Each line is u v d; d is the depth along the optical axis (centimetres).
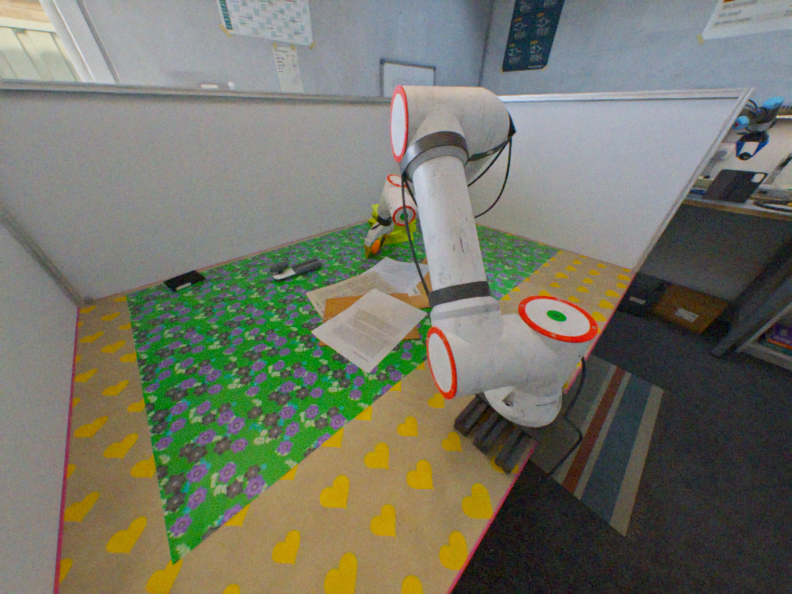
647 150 89.4
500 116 45.7
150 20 116.4
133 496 42.8
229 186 99.0
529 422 48.2
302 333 74.1
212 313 81.2
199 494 43.0
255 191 105.8
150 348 69.2
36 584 32.8
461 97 43.3
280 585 34.8
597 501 104.0
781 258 163.2
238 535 38.9
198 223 97.4
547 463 115.2
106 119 72.6
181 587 34.6
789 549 93.1
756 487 108.5
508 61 237.8
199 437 50.4
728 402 140.3
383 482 44.5
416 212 85.7
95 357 66.7
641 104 86.4
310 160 115.5
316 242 125.3
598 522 99.0
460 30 221.6
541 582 86.3
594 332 39.4
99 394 58.0
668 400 141.1
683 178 86.1
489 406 55.0
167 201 88.8
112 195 79.5
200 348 69.2
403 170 46.9
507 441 47.3
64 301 77.2
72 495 42.8
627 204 98.6
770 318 155.8
